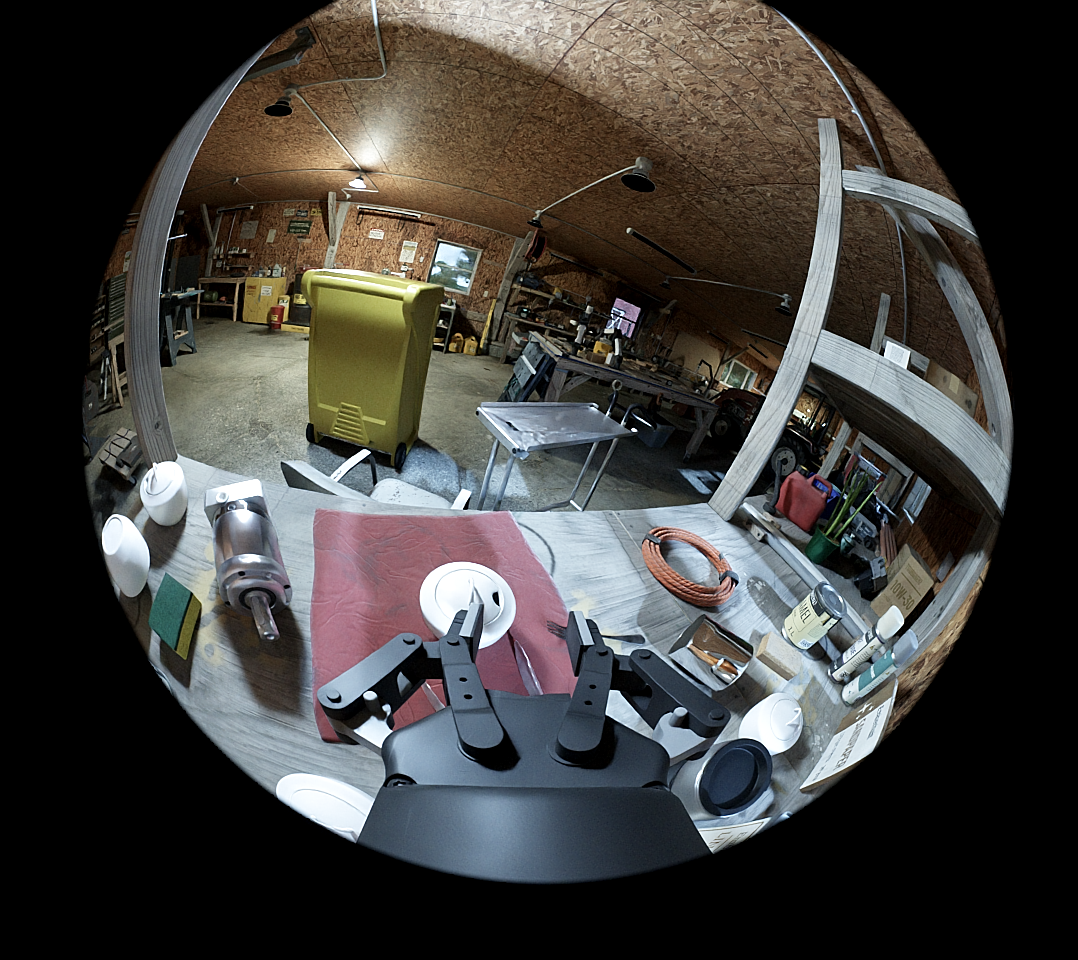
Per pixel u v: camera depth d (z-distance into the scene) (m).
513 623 0.327
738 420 5.625
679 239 2.453
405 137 1.412
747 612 0.412
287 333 3.539
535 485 2.366
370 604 0.272
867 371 0.386
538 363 2.652
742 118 0.540
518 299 5.749
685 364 8.024
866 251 0.732
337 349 1.505
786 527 0.801
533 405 1.380
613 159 1.413
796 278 1.762
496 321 5.762
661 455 3.881
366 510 0.411
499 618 0.271
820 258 0.479
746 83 0.323
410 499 1.196
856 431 6.080
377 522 0.397
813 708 0.149
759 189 0.995
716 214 1.582
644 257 3.711
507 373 5.135
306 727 0.083
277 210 2.932
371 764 0.085
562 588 0.410
